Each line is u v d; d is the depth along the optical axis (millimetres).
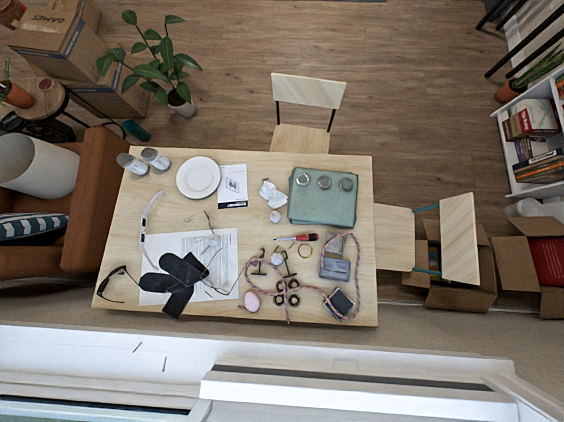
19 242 1182
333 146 1761
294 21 2074
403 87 1879
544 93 1520
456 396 517
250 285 806
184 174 911
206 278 823
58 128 1684
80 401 544
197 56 1998
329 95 1016
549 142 1590
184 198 899
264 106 1860
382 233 1147
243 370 583
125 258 847
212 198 897
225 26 2075
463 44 1974
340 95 1005
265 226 866
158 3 2160
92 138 1132
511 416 497
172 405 542
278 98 1090
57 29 1258
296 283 813
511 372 607
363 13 2082
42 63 1349
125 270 809
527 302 1465
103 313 925
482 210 1616
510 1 1859
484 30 2007
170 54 1279
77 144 1320
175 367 625
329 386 528
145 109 1847
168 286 813
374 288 804
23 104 1253
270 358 626
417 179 1682
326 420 553
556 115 1498
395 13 2074
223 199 893
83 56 1360
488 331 971
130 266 839
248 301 748
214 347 635
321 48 1993
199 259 840
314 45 2003
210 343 638
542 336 945
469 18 2043
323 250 791
